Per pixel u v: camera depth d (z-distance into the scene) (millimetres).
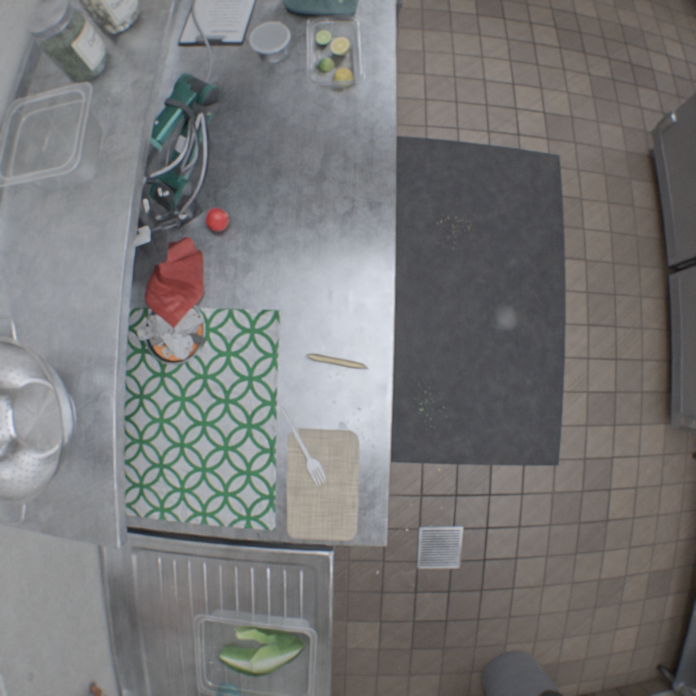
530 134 2214
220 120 1293
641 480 2112
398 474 2123
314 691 1201
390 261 1266
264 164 1283
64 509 678
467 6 2265
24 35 680
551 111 2223
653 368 2144
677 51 2258
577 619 2072
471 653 2067
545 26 2258
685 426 1854
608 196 2196
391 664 2066
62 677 848
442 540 2099
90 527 677
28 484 615
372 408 1244
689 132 1752
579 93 2231
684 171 1837
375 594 2089
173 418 1243
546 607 2078
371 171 1281
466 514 2110
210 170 1283
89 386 690
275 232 1272
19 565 777
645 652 2052
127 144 713
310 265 1266
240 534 1225
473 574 2092
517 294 2163
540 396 2134
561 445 2126
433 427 2128
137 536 1224
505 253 2174
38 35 568
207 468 1235
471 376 2141
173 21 751
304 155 1284
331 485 1231
